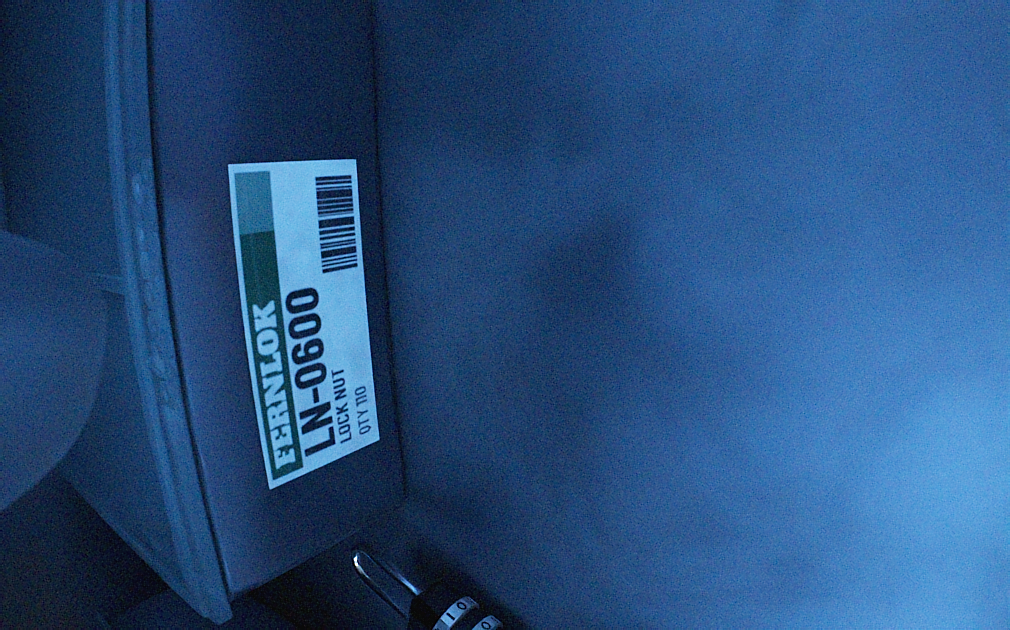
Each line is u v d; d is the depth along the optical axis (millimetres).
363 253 130
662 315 101
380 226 135
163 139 92
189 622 201
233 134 102
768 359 92
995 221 68
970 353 73
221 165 101
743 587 100
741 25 84
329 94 119
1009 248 68
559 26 102
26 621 238
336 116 121
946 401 76
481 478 133
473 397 130
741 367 94
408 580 145
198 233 99
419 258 132
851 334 83
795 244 86
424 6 119
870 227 79
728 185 90
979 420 73
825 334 86
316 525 125
